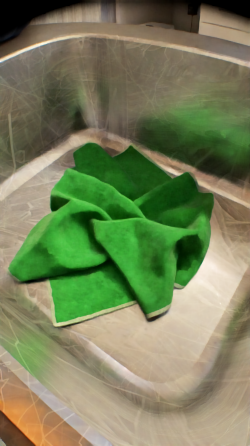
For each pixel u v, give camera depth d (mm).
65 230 290
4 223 331
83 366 199
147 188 363
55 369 112
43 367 99
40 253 274
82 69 343
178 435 113
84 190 331
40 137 378
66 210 283
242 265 293
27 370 78
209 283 281
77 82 359
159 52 272
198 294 273
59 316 256
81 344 241
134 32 307
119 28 326
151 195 324
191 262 281
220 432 107
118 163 360
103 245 284
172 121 337
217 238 315
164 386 222
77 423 69
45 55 306
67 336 244
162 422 145
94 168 362
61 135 412
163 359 237
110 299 269
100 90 365
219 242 312
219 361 223
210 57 245
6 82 285
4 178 360
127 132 399
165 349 242
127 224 298
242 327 232
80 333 250
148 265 271
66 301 268
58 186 335
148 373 230
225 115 287
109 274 286
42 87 333
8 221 333
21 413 69
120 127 400
